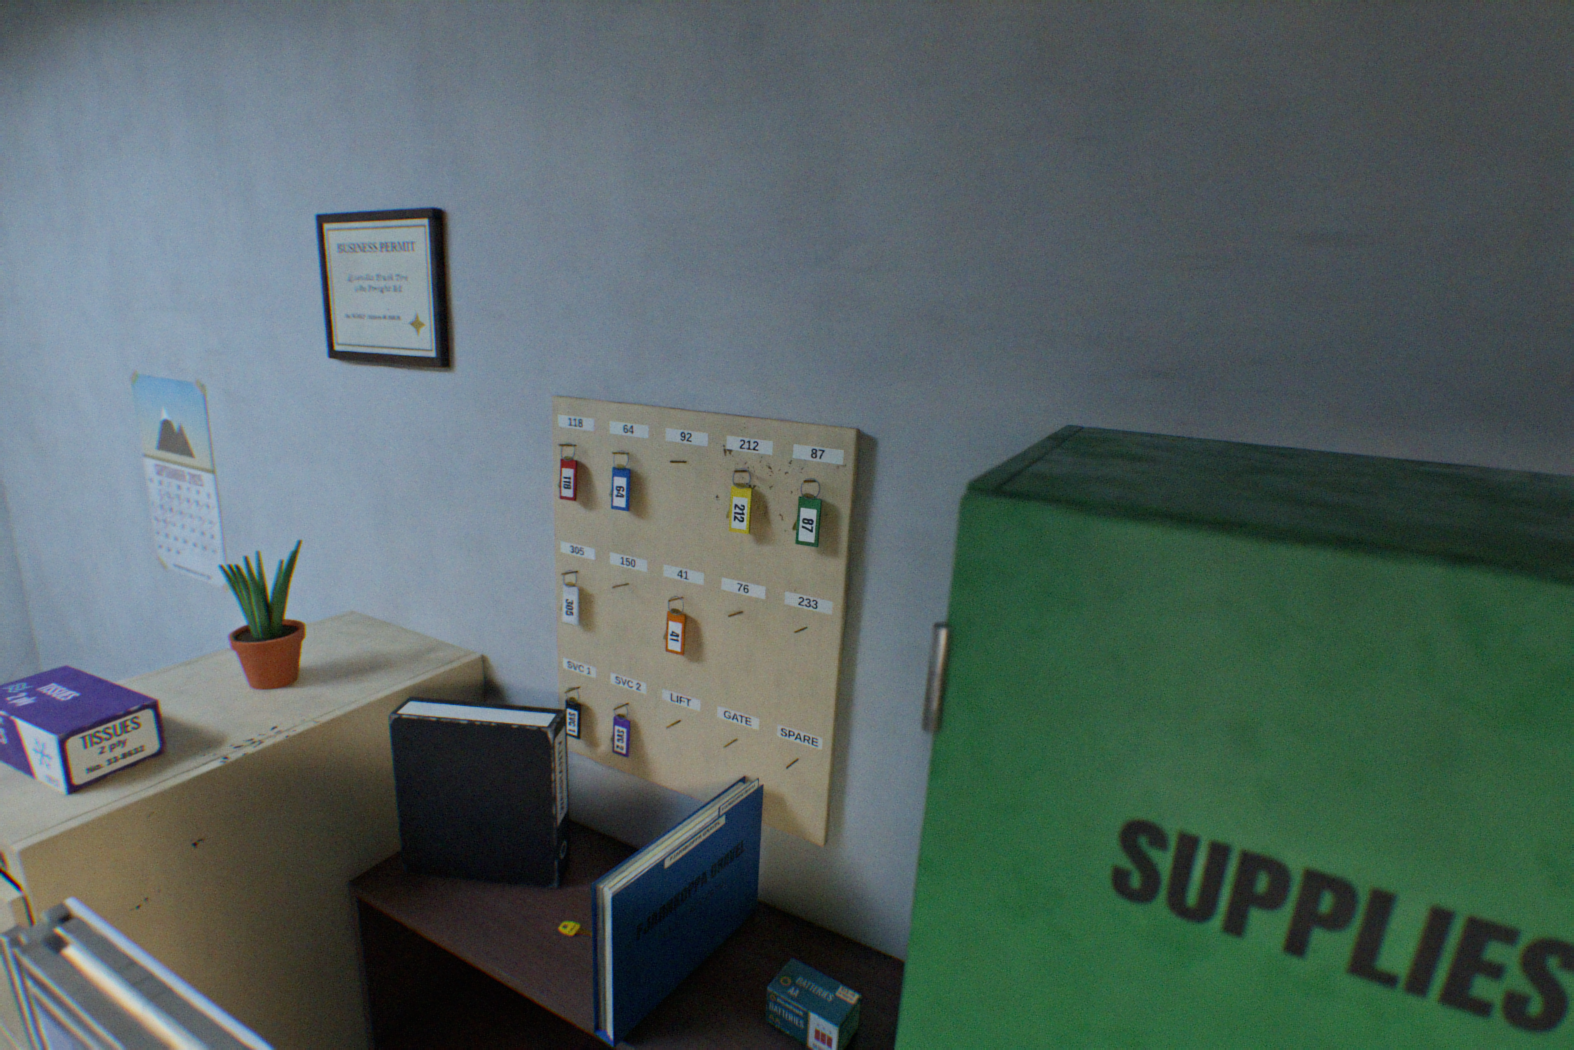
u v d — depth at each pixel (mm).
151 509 1844
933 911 493
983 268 843
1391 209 671
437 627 1412
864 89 864
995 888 469
